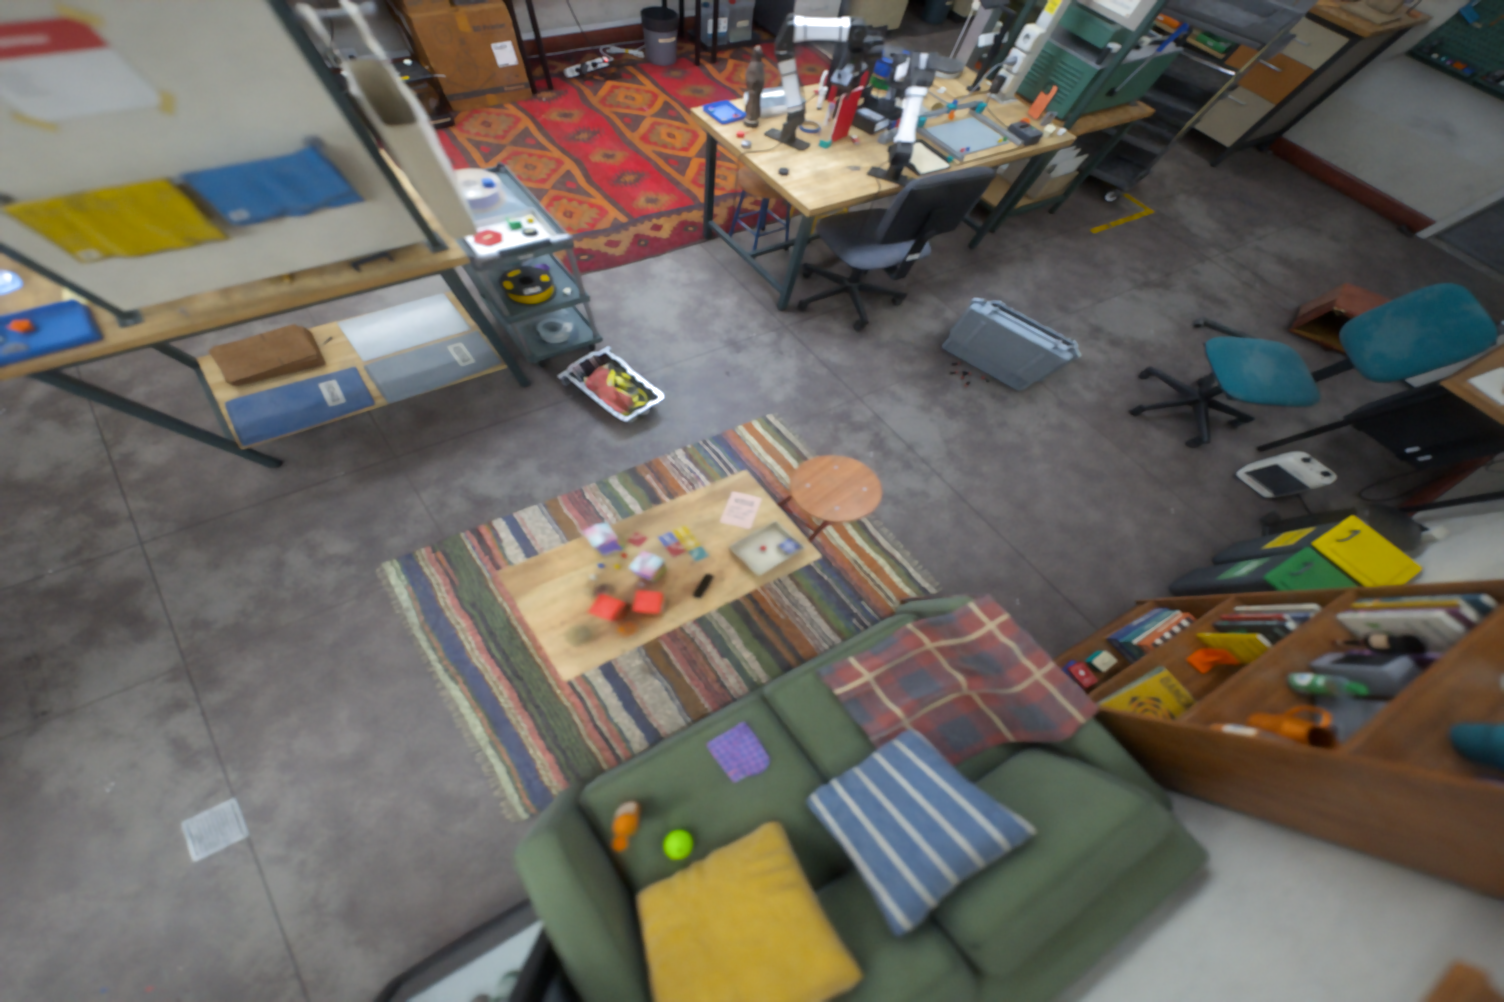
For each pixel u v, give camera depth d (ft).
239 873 4.948
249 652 5.795
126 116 3.175
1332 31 9.483
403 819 5.241
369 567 6.319
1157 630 6.062
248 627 5.908
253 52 3.167
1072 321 9.266
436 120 9.949
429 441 7.141
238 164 3.508
